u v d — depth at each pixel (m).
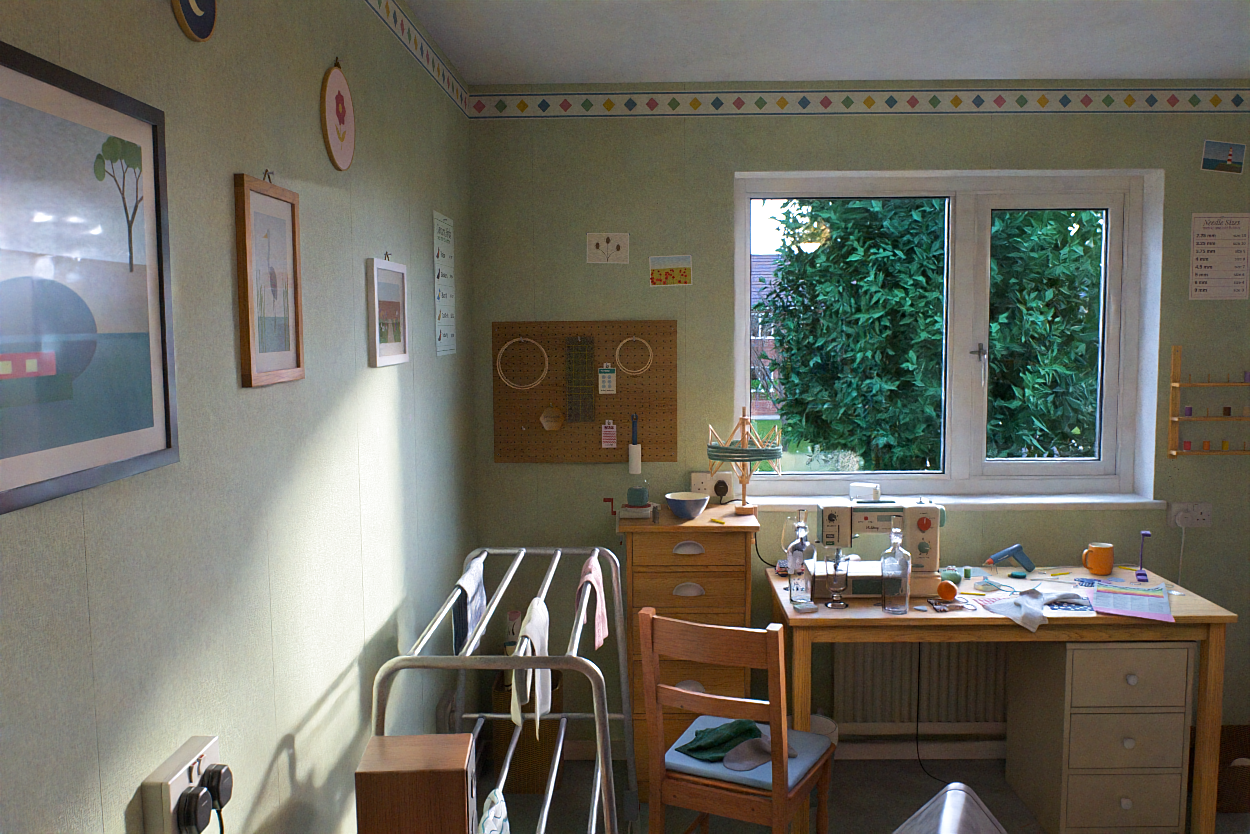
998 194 3.682
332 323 1.990
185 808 1.241
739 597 3.277
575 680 3.702
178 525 1.329
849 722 3.593
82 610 1.099
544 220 3.556
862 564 3.256
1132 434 3.732
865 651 3.573
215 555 1.443
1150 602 3.043
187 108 1.359
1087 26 2.852
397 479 2.501
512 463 3.635
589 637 3.687
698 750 2.696
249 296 1.532
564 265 3.569
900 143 3.508
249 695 1.561
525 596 3.678
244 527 1.548
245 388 1.556
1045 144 3.499
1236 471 3.587
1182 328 3.546
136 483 1.219
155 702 1.261
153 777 1.234
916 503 3.162
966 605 3.042
